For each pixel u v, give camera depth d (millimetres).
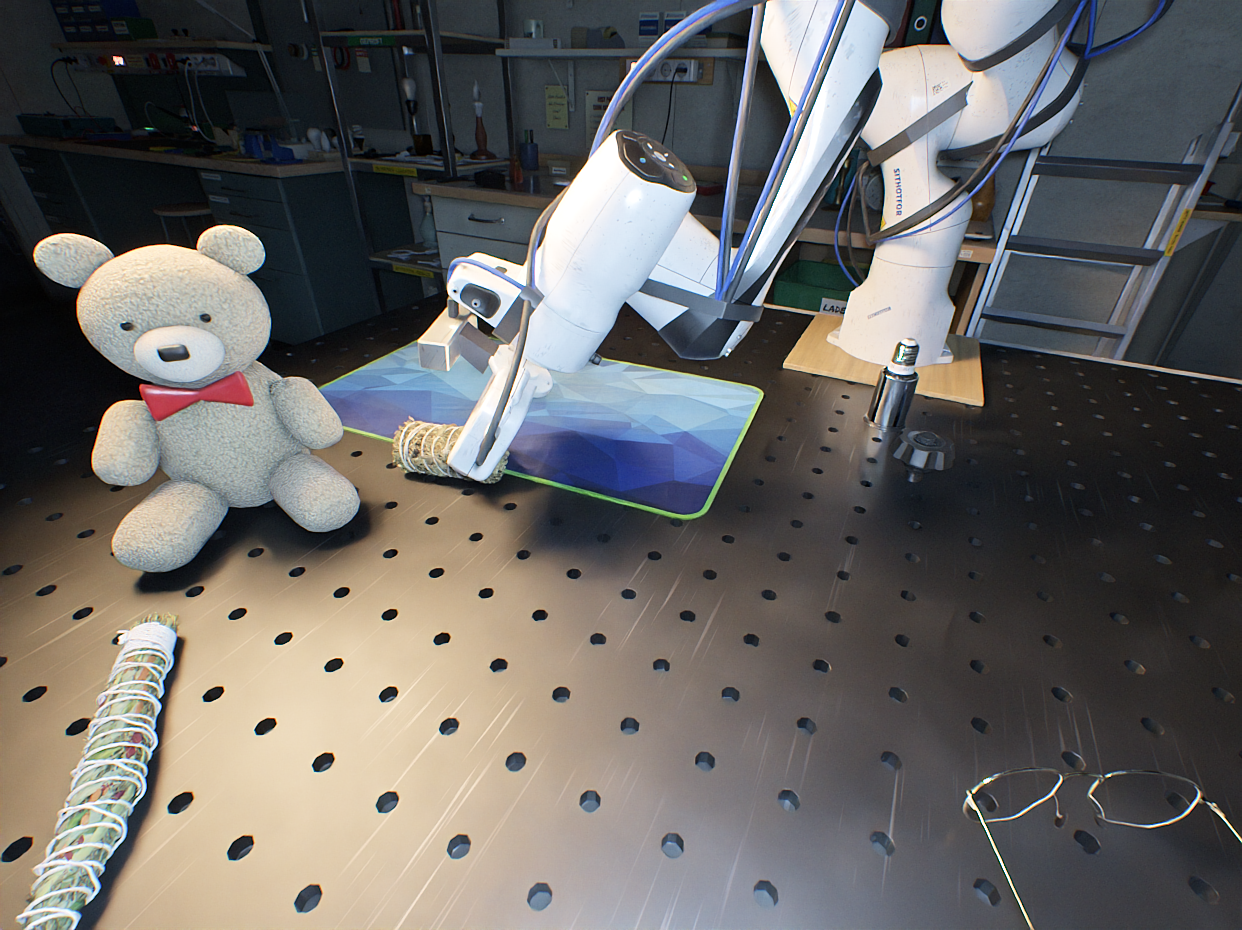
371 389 755
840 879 296
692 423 699
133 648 372
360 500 556
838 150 431
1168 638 437
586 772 339
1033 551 518
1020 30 572
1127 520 561
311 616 434
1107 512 571
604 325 466
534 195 1797
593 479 593
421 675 393
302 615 434
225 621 427
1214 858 309
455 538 513
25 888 284
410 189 2902
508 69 2317
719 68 2024
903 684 396
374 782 331
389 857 299
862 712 377
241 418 474
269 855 299
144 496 553
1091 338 1912
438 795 326
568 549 504
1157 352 2809
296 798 323
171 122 3442
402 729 359
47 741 347
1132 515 568
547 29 2225
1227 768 352
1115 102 1621
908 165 732
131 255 409
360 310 2812
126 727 328
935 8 1536
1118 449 678
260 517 531
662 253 441
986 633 437
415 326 965
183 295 408
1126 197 1706
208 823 311
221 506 496
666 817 319
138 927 272
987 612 455
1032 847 311
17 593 445
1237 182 2494
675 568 488
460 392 754
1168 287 2710
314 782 331
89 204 3082
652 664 405
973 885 303
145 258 403
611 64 2181
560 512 549
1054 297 1904
